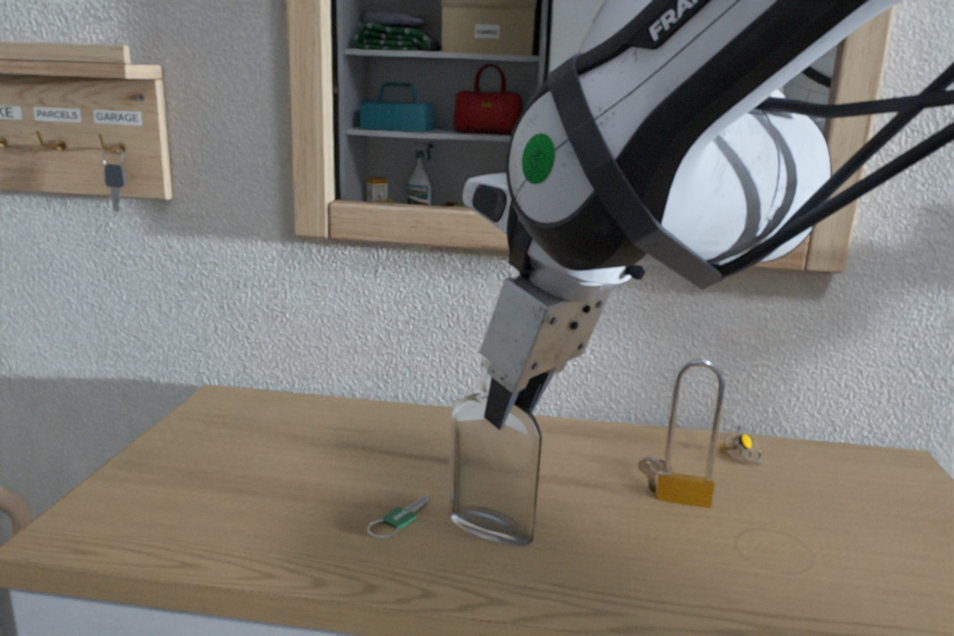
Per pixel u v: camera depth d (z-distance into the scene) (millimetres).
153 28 801
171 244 873
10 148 847
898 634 530
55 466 990
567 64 344
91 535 604
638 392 850
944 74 342
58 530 609
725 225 365
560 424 836
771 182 369
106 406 951
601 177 321
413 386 885
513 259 507
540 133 345
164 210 861
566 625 526
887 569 602
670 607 549
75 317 919
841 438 834
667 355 833
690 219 349
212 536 610
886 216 758
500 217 517
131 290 897
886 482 738
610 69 324
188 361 916
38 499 1010
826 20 265
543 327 507
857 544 635
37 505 1014
